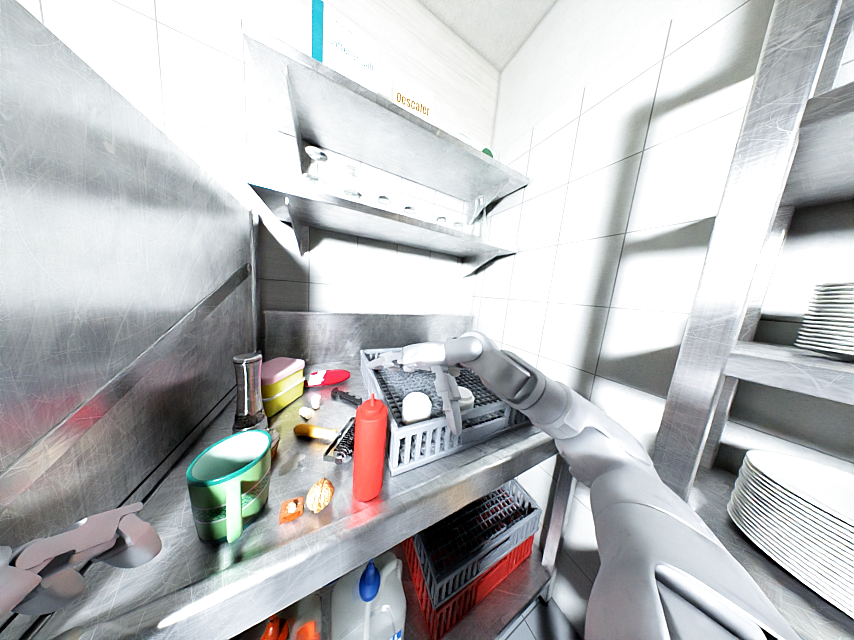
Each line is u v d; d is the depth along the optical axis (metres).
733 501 0.321
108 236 0.237
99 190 0.227
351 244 0.854
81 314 0.213
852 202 0.334
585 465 0.201
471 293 1.211
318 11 0.530
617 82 0.617
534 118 0.880
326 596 0.624
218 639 0.203
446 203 1.035
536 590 0.675
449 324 1.148
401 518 0.293
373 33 0.778
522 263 0.911
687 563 0.093
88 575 0.218
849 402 0.195
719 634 0.074
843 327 0.240
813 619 0.224
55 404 0.195
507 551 0.663
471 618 0.605
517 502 0.825
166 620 0.184
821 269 0.354
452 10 0.851
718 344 0.260
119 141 0.247
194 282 0.387
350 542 0.259
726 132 0.443
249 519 0.270
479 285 1.173
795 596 0.241
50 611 0.153
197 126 0.602
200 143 0.610
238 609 0.208
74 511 0.212
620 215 0.603
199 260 0.400
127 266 0.260
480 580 0.631
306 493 0.322
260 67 0.485
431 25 0.871
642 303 0.556
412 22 0.835
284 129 0.677
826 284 0.257
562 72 0.775
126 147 0.255
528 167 0.894
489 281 1.099
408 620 0.592
